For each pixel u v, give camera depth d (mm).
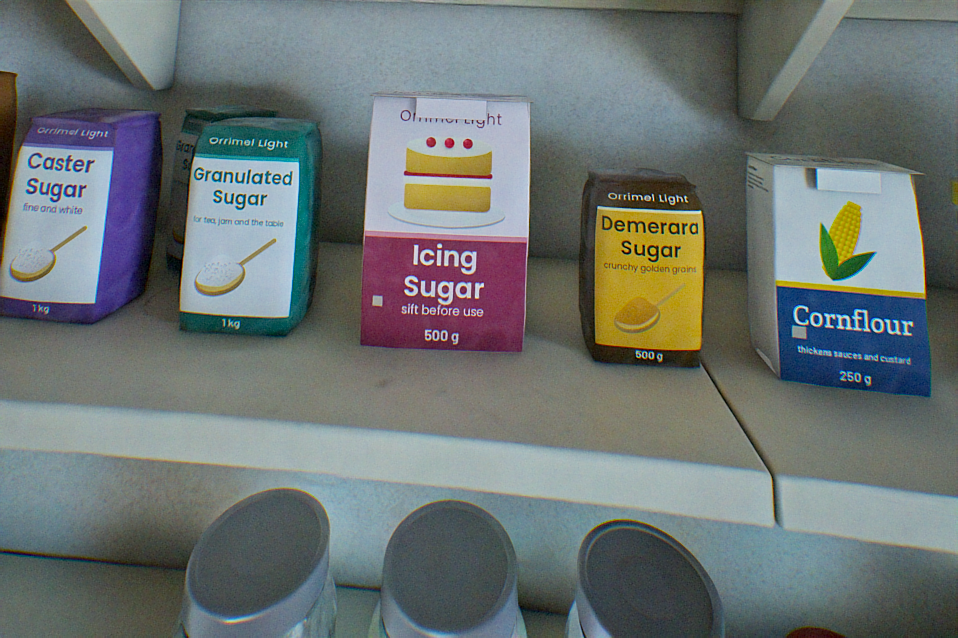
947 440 300
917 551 491
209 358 340
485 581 336
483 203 368
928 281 514
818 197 351
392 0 563
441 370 337
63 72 601
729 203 535
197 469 543
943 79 534
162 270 467
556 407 306
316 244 411
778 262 349
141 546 539
